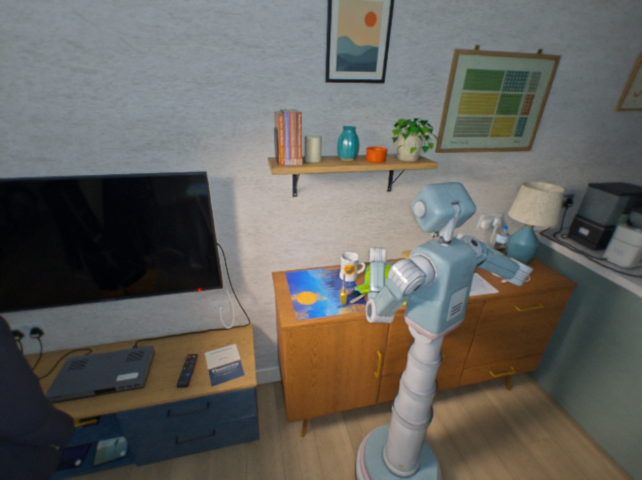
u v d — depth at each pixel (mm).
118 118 1193
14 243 1204
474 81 1441
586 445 1693
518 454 1643
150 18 1085
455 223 937
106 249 1295
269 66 1233
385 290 1000
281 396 1908
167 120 1233
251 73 1229
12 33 1022
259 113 1299
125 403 1304
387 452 1423
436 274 935
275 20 1171
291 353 1349
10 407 755
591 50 1518
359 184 1547
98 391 1316
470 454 1637
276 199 1481
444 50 1359
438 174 1626
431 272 930
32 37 1037
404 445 1311
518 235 1724
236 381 1411
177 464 1560
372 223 1664
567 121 1665
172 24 1106
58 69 1088
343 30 1218
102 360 1438
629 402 1537
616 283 1548
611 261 1613
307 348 1358
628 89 1638
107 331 1582
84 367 1401
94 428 1408
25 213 1167
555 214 1574
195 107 1236
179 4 1087
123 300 1528
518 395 1955
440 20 1303
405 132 1424
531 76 1495
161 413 1349
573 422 1807
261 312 1753
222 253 1539
